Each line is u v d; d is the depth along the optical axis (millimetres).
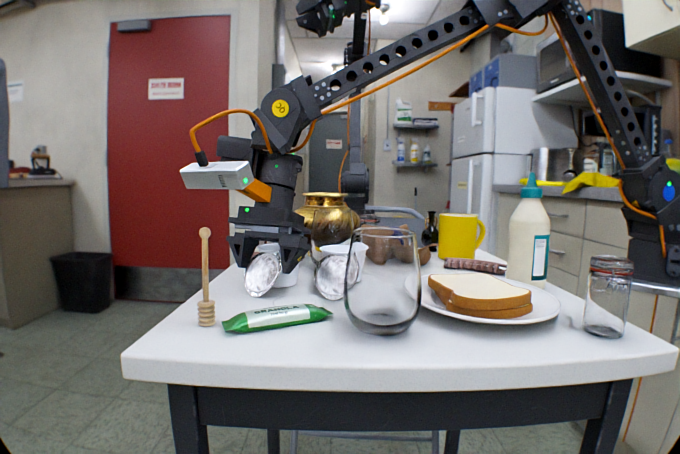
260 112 474
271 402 350
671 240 506
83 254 2350
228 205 2407
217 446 1120
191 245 2435
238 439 1163
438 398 350
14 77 2296
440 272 641
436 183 3888
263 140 480
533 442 1137
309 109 485
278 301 469
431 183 3888
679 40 1042
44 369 1465
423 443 1164
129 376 309
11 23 2248
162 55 2300
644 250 531
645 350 316
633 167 524
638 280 532
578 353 322
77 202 2397
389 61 524
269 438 875
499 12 472
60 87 2311
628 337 350
